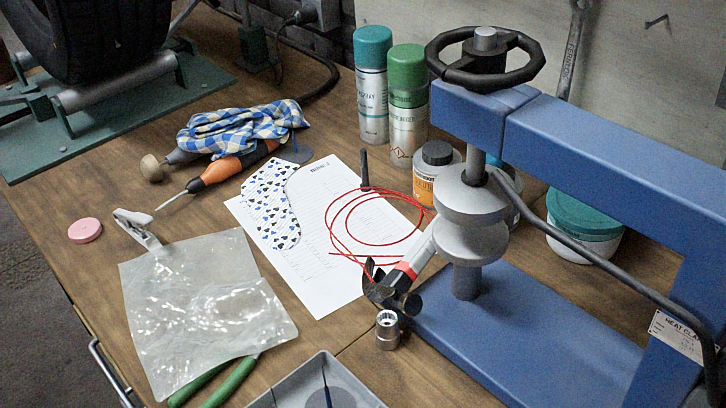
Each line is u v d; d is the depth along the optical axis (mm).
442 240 696
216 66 1322
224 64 1348
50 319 1980
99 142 1129
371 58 969
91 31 934
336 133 1115
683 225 449
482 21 951
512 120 533
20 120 1202
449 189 654
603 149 492
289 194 987
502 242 688
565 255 838
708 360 472
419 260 766
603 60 821
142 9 970
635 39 771
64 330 1942
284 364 741
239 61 1342
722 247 431
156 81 1287
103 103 1231
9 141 1145
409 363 732
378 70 984
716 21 682
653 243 859
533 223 545
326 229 919
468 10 962
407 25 1088
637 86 801
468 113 570
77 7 886
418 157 925
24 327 1959
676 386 531
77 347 1887
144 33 1023
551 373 676
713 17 683
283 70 1310
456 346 711
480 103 555
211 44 1430
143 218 857
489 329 727
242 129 1035
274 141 1062
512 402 662
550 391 659
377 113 1036
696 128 765
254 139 1033
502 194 645
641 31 759
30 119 1202
